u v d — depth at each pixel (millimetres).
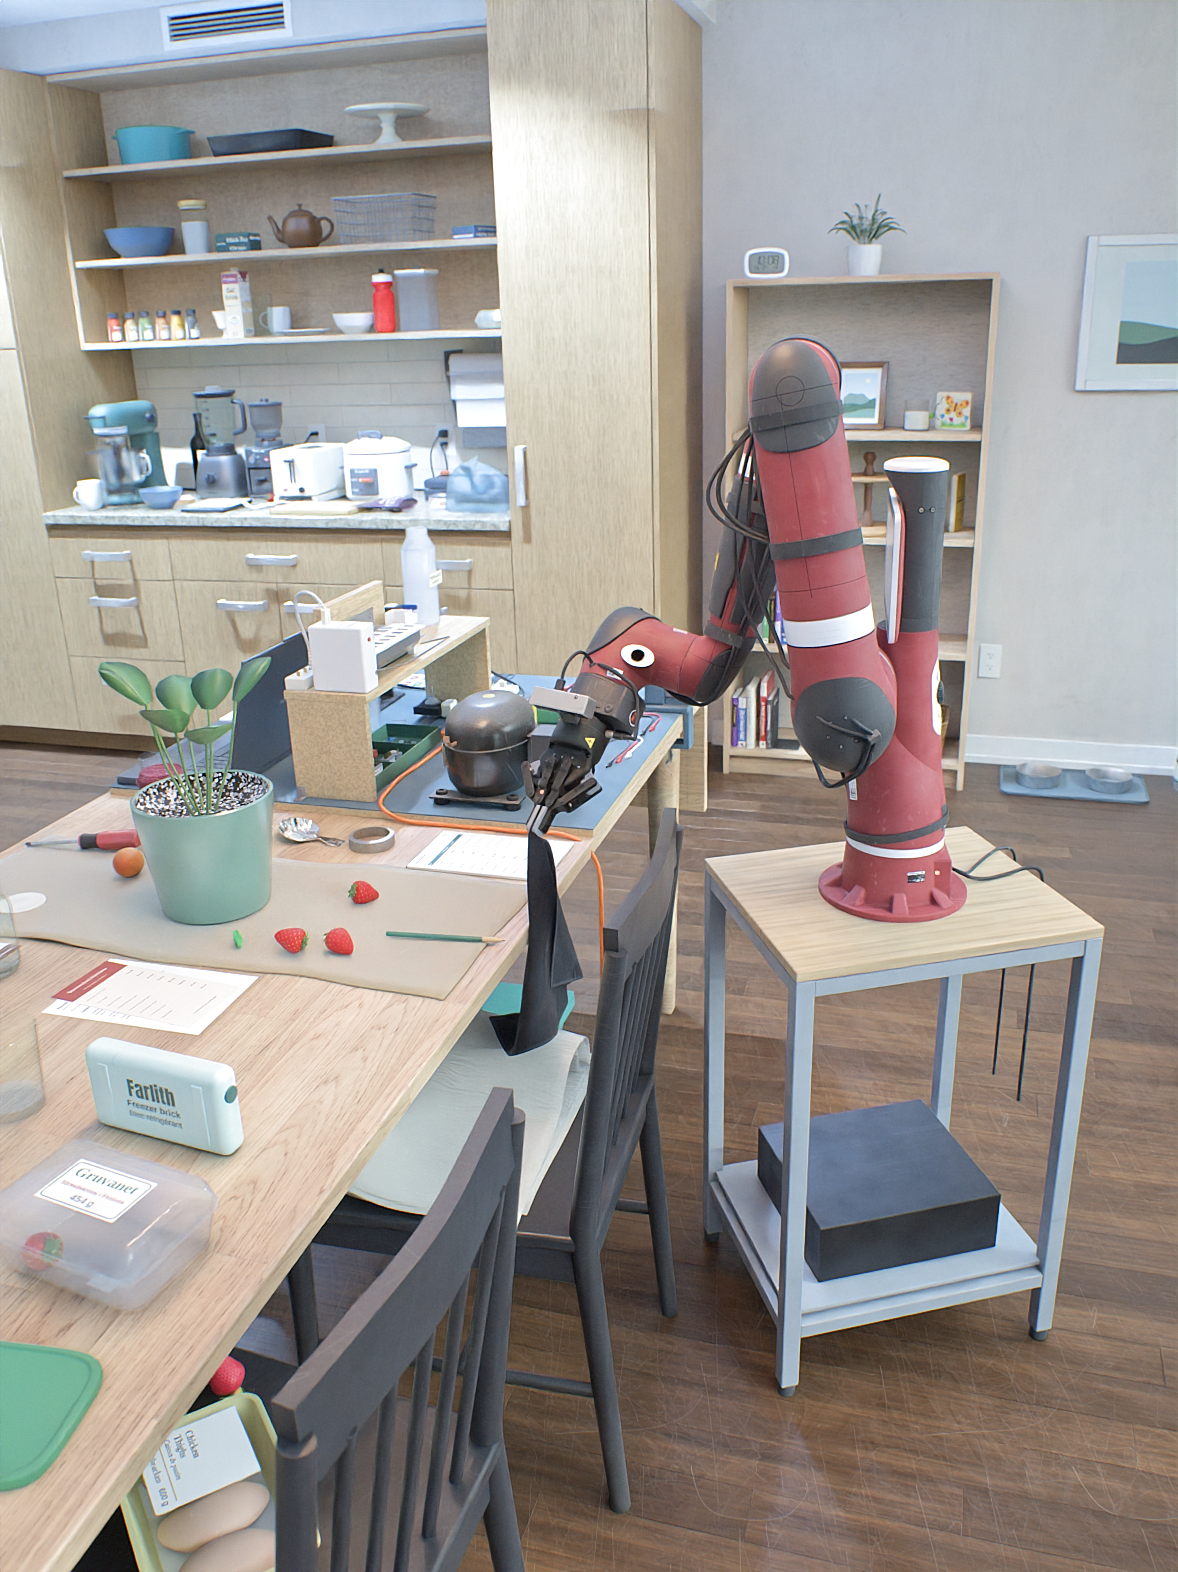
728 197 4077
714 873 1929
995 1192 1921
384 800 2121
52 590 4587
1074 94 3703
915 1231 1902
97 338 4651
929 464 1599
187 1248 1126
